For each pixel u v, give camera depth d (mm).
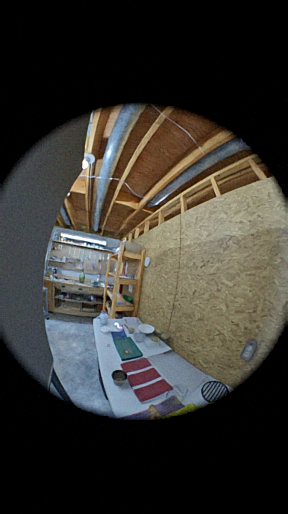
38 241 192
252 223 307
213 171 616
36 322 172
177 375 331
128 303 1369
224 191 808
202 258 628
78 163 230
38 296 211
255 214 281
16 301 101
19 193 67
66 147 109
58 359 628
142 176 957
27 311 138
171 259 927
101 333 760
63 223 2127
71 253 2392
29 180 75
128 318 1182
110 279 2914
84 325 1719
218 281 491
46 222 211
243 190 318
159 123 224
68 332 1290
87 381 496
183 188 1030
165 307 870
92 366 757
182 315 677
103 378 288
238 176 401
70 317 1831
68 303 2124
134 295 1506
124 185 1140
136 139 467
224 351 298
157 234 1217
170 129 322
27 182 72
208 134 248
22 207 91
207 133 244
